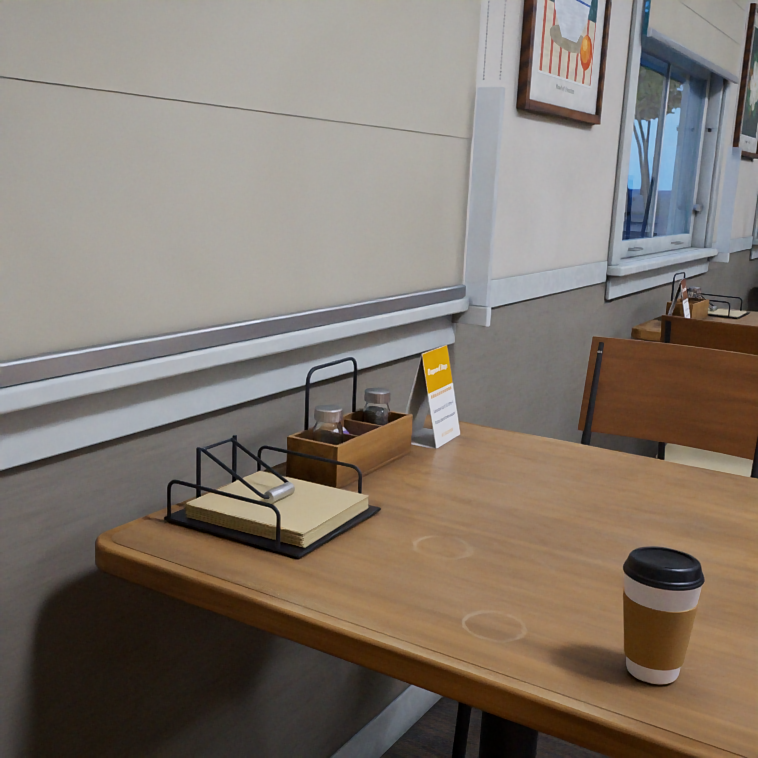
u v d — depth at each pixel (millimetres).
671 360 1839
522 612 906
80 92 972
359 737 1798
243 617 919
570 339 2526
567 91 2203
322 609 893
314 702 1645
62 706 1131
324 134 1352
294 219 1321
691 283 3654
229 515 1063
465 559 1026
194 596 951
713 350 1802
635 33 2558
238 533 1054
